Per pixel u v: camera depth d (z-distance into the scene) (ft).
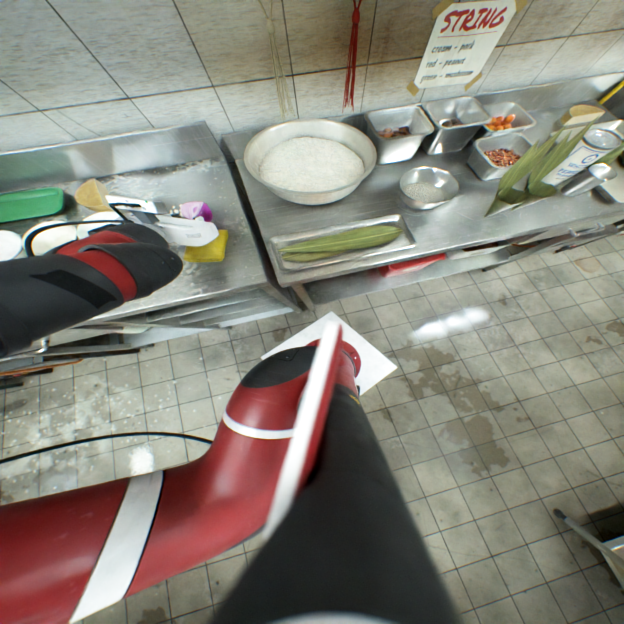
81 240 0.985
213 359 4.039
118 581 0.538
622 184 2.017
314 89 1.692
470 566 3.166
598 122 2.276
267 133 1.746
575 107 2.212
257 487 0.737
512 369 4.020
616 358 4.094
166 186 1.896
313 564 0.168
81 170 1.827
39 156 1.649
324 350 0.315
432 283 4.542
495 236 1.836
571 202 1.951
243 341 4.145
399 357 4.073
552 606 3.041
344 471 0.285
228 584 3.088
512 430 3.711
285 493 0.262
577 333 4.236
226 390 3.876
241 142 1.920
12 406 3.773
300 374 0.934
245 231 1.759
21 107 1.399
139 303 1.566
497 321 4.300
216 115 1.710
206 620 2.975
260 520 0.732
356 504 0.231
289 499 0.261
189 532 0.640
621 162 2.101
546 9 1.539
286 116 1.843
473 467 3.542
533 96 2.161
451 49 1.639
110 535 0.566
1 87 1.292
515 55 1.793
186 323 2.772
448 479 3.490
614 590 3.096
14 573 0.469
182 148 1.845
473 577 3.129
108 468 3.505
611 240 4.896
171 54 1.323
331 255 1.734
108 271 0.688
